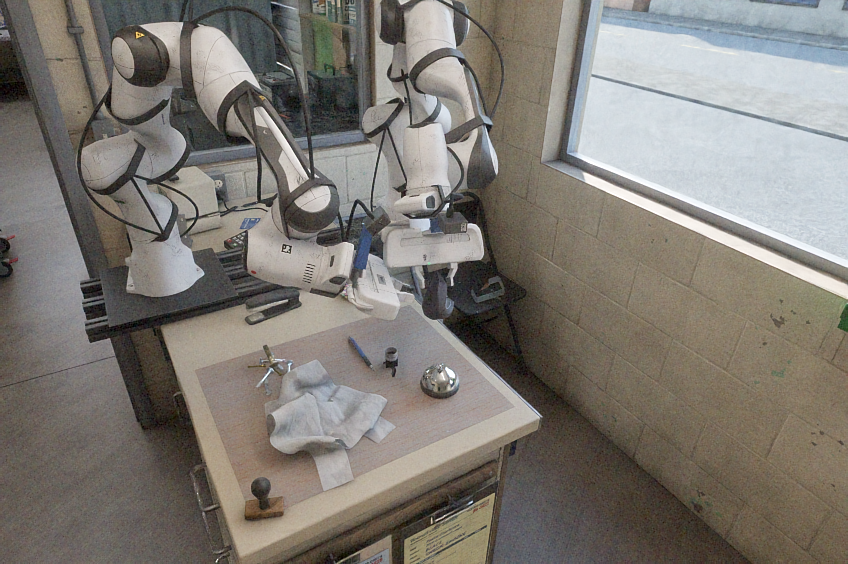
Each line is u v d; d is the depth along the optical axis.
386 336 1.351
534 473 2.159
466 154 1.114
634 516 2.007
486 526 1.205
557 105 2.159
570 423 2.394
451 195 0.950
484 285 2.447
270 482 0.976
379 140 1.550
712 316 1.756
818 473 1.589
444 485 1.092
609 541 1.919
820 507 1.609
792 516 1.692
